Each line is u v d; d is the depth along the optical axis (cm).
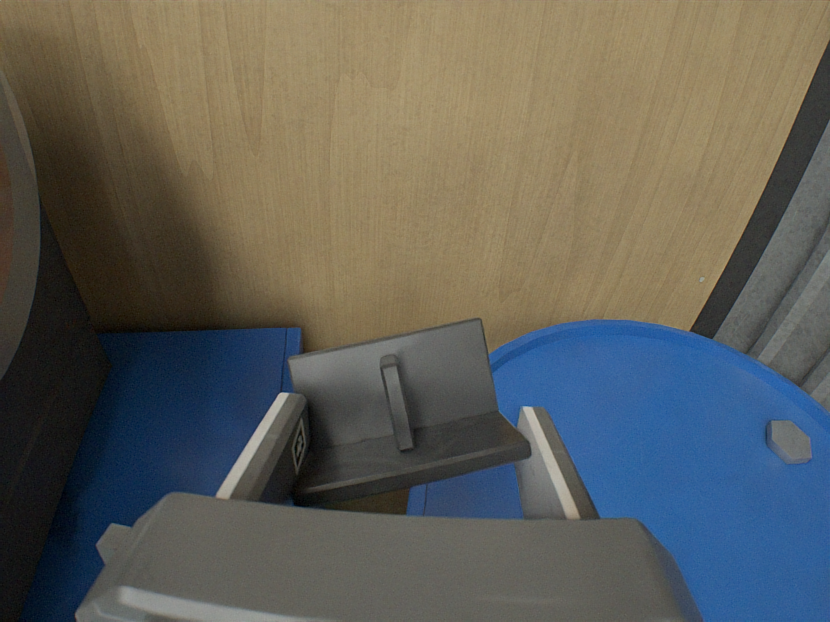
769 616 29.8
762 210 57.3
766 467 41.9
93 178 42.0
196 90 38.6
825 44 41.5
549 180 50.0
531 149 47.3
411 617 6.0
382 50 39.0
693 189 53.1
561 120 45.5
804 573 32.5
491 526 7.7
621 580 6.5
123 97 37.7
